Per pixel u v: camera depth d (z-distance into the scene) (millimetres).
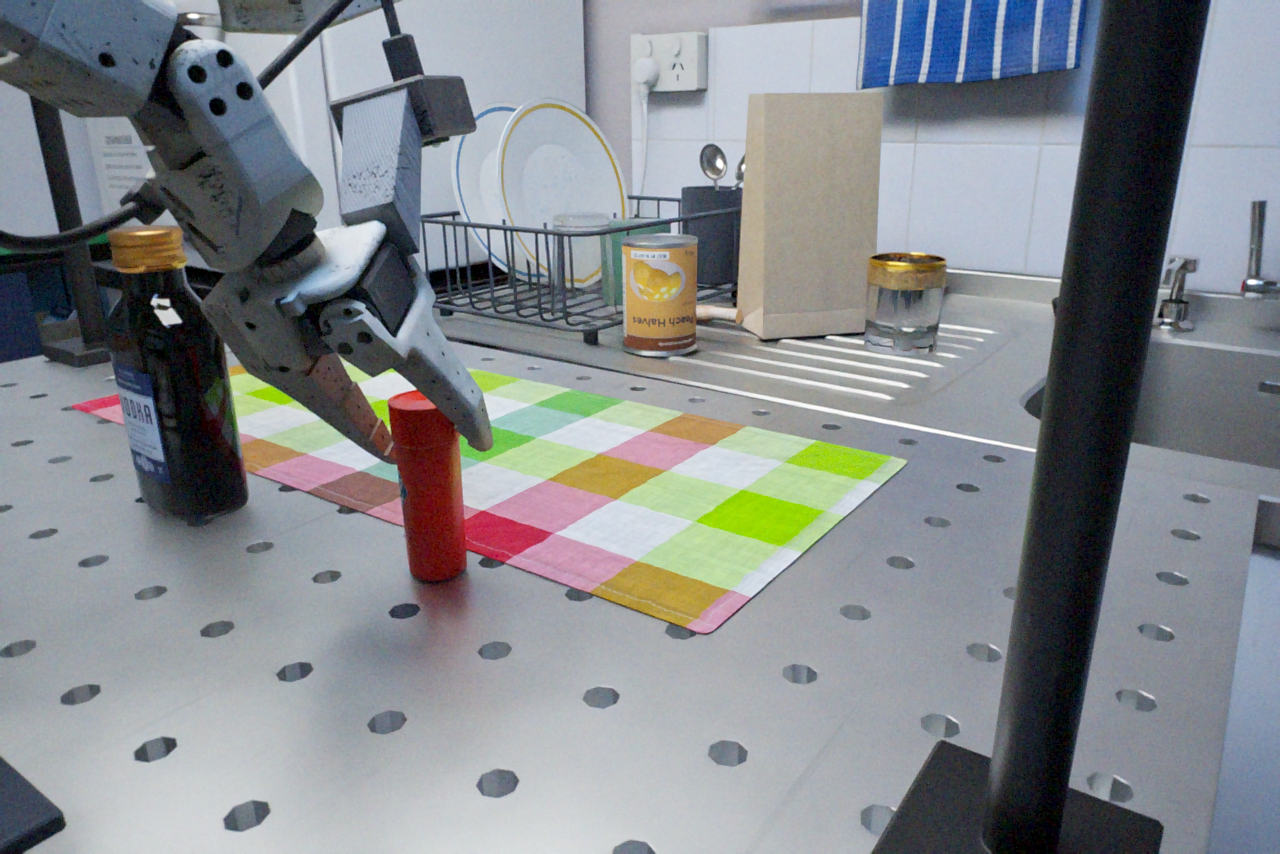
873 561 398
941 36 1023
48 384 675
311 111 1020
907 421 667
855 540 418
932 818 237
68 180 705
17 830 217
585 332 937
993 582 379
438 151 1170
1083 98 1001
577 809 258
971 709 299
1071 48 938
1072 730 209
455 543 382
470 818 255
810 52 1176
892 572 388
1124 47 163
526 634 345
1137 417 942
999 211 1087
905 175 1143
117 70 244
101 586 383
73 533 432
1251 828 595
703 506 452
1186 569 388
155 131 295
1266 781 582
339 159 1061
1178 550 405
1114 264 173
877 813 260
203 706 305
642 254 860
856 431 559
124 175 1289
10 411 613
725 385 759
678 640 340
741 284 1000
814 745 283
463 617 357
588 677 318
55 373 703
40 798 227
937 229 1137
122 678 320
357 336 310
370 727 297
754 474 492
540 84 1291
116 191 1317
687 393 638
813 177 915
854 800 260
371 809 259
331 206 1063
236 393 645
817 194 920
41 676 322
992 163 1077
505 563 399
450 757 279
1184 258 925
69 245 276
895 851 227
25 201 1489
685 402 618
